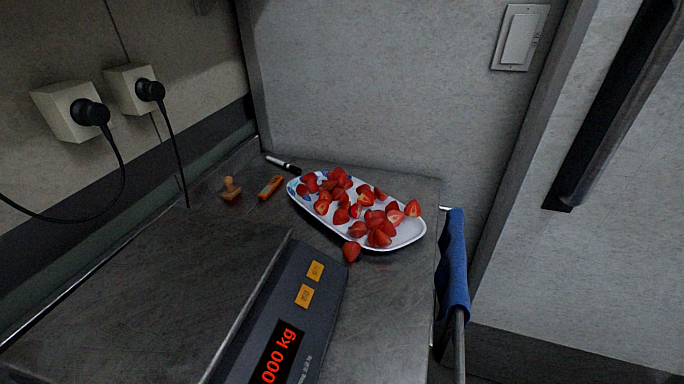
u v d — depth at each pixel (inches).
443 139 30.42
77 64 17.90
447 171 32.30
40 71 16.29
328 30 27.80
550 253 30.10
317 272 19.47
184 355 13.41
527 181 26.61
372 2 25.48
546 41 23.45
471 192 32.86
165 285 16.46
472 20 24.11
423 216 27.48
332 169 34.30
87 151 19.23
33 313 17.35
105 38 19.13
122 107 20.54
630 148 22.75
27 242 17.01
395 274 22.21
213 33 27.98
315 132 34.49
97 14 18.47
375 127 31.90
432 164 32.36
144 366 13.05
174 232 19.87
